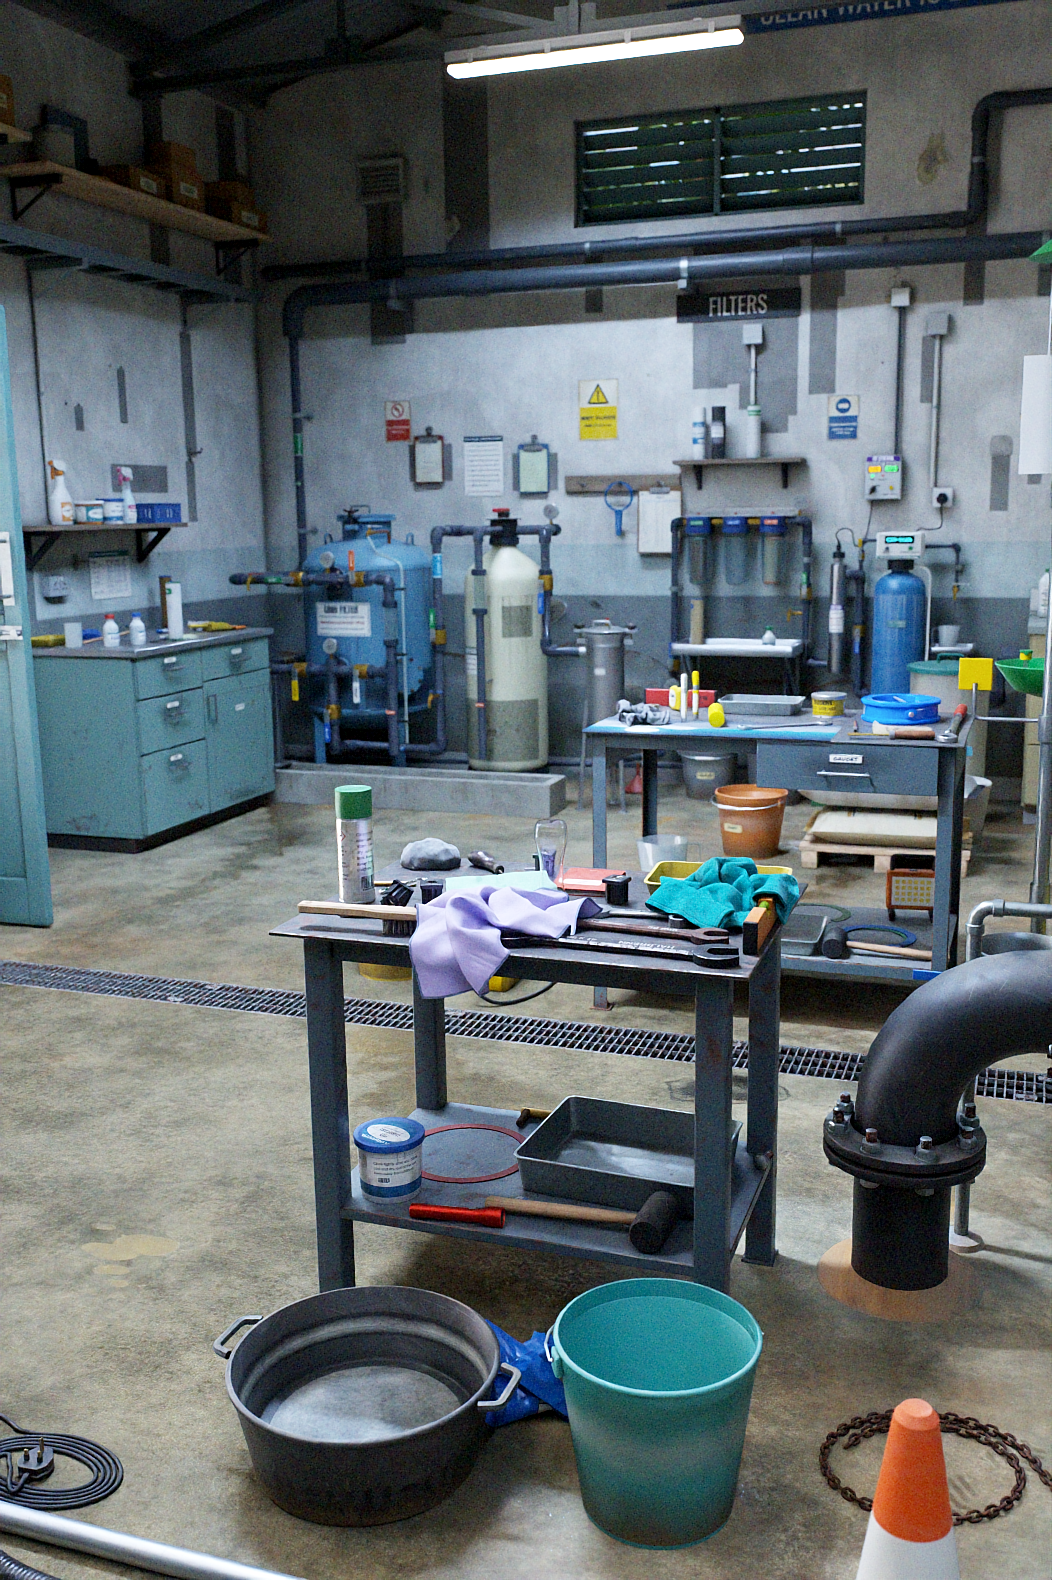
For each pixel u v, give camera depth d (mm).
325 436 7707
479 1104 3437
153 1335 2490
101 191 6131
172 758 6125
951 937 4018
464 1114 2850
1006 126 6344
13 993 4288
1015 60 6285
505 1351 2282
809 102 6646
